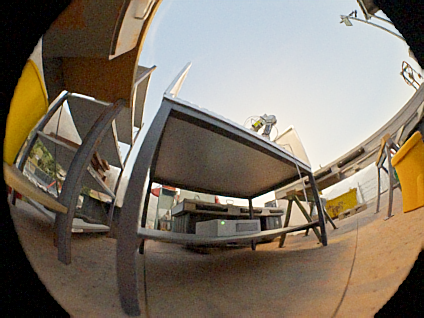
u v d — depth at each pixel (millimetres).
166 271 449
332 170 958
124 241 173
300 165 840
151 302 151
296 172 1021
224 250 1350
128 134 1256
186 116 467
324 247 568
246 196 1527
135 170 263
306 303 118
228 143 681
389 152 367
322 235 653
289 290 220
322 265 313
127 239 179
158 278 339
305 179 1194
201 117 490
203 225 821
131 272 142
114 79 395
